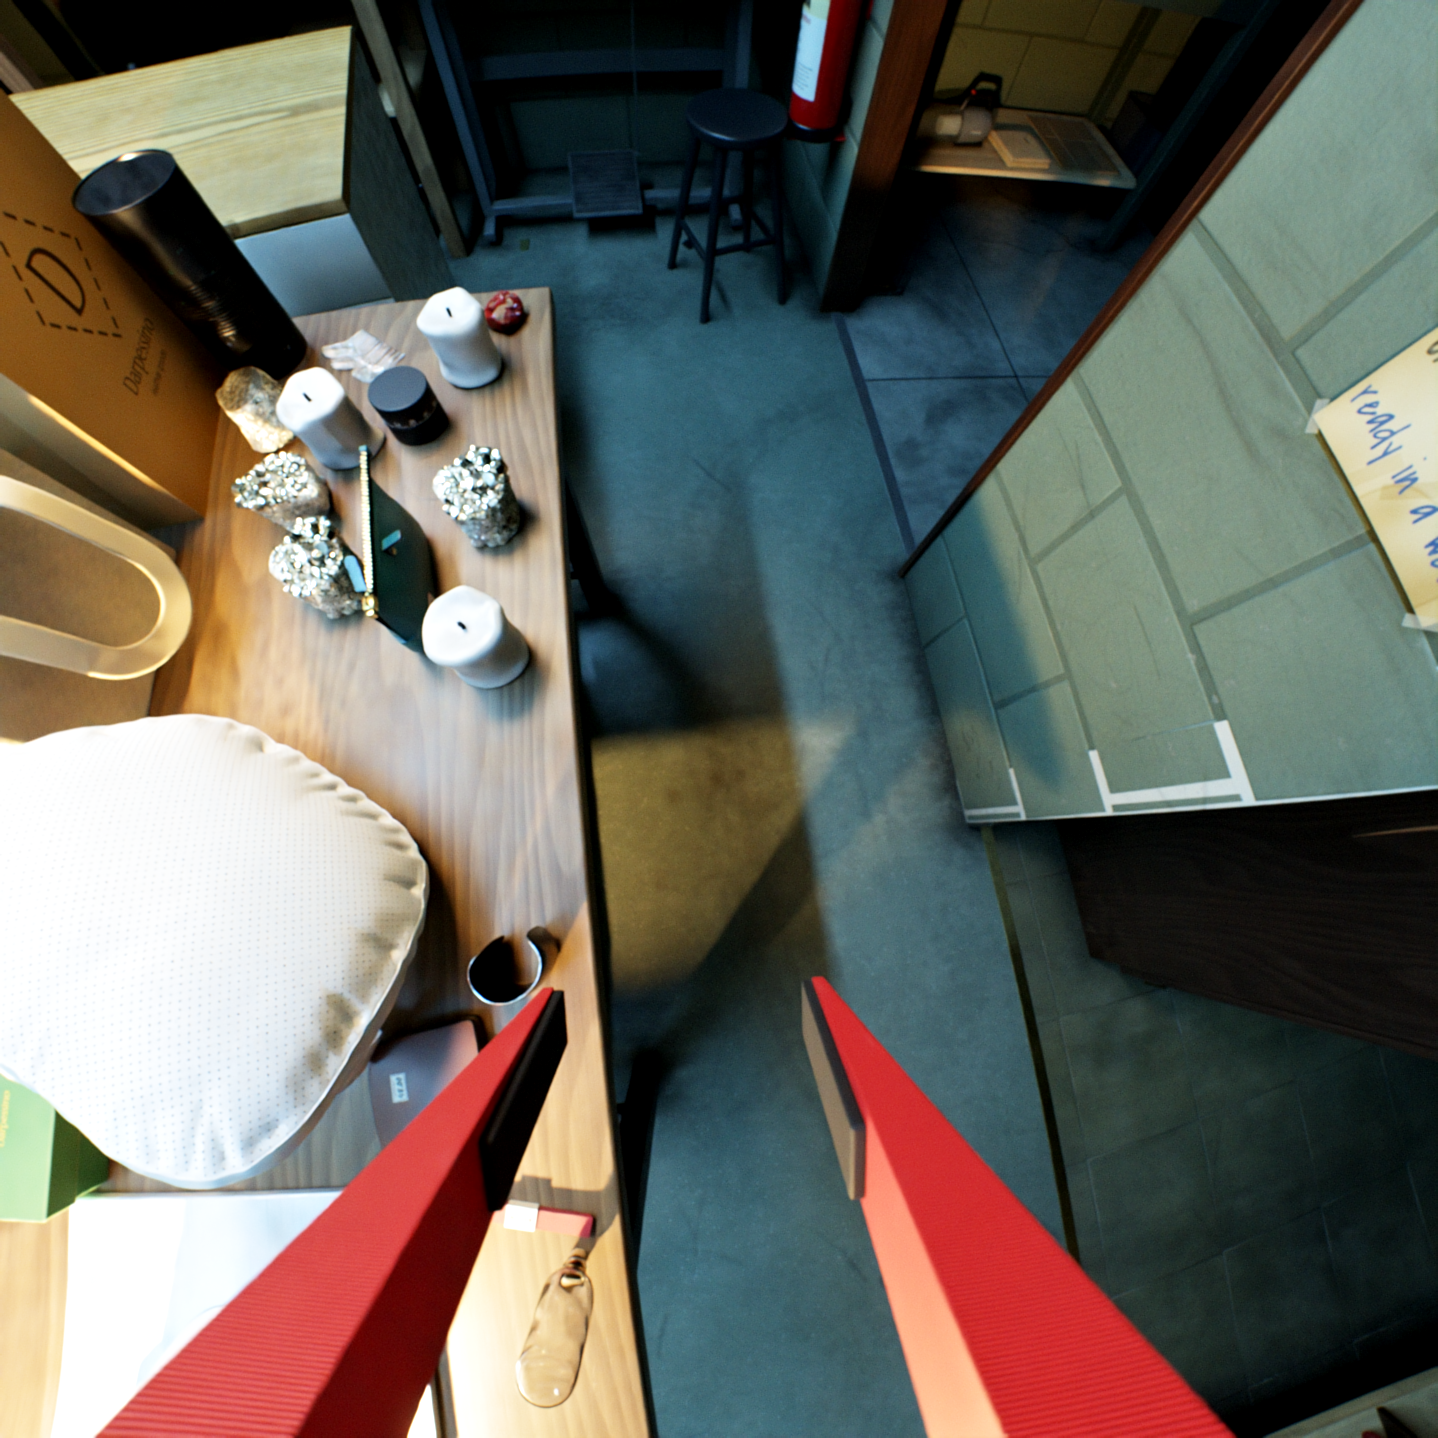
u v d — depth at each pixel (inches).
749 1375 34.36
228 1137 8.82
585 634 50.69
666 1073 40.53
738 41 50.61
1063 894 45.87
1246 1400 33.90
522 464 20.77
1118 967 44.21
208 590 18.64
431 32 45.90
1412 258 13.20
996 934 44.67
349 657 18.18
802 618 52.27
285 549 17.00
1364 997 23.00
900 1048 41.78
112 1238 12.37
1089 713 31.17
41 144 13.40
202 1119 8.71
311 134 25.62
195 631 18.16
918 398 61.32
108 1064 8.32
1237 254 18.45
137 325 16.91
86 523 13.70
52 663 12.56
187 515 19.11
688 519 54.84
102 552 16.12
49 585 14.49
